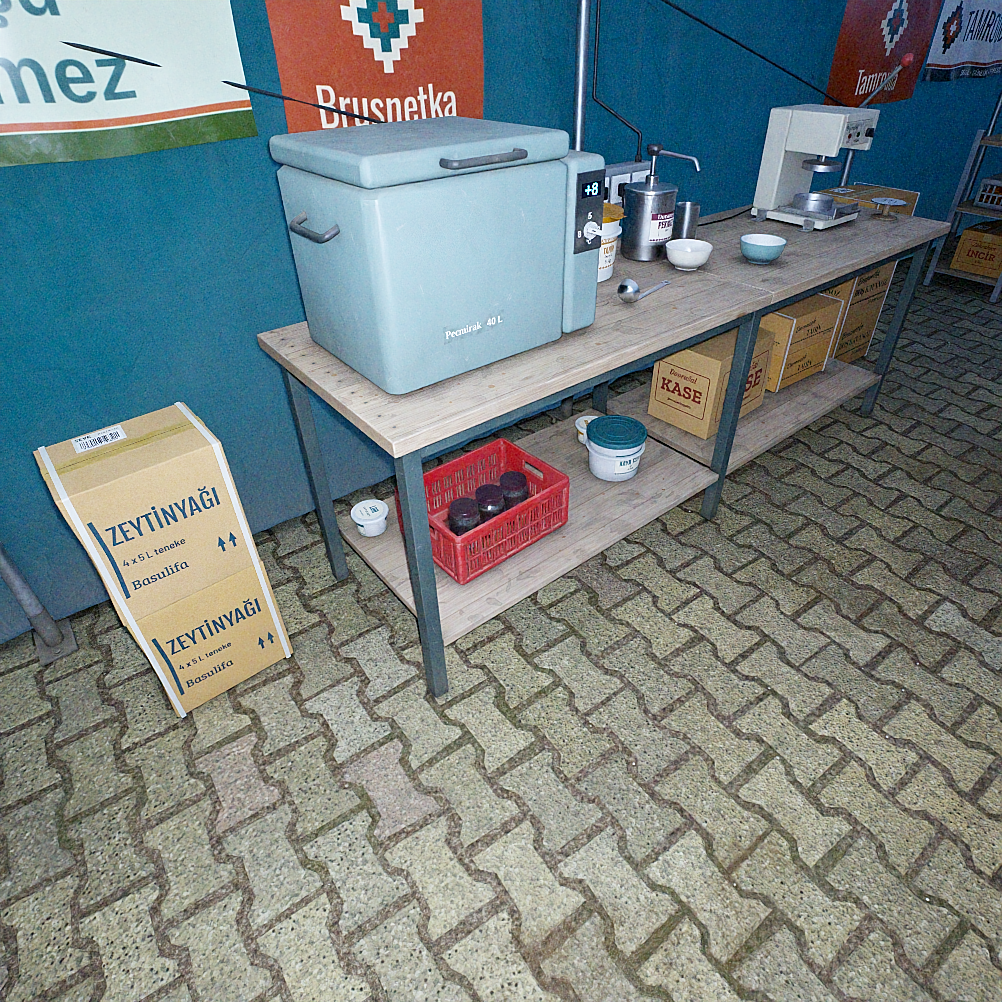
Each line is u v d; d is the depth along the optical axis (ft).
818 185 10.803
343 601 6.242
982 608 6.015
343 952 3.849
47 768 4.837
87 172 4.548
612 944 3.867
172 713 5.233
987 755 4.798
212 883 4.168
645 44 7.186
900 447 8.320
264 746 4.984
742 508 7.324
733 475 7.868
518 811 4.546
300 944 3.880
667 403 7.529
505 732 5.060
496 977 3.730
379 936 3.913
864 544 6.786
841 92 9.591
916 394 9.486
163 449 4.293
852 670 5.472
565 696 5.321
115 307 5.120
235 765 4.855
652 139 7.913
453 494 6.263
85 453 4.270
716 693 5.318
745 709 5.195
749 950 3.824
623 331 4.891
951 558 6.583
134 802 4.622
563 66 6.656
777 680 5.408
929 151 12.938
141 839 4.409
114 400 5.377
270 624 5.396
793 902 4.022
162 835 4.426
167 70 4.353
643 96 7.529
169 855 4.315
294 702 5.317
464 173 3.626
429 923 3.972
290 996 3.666
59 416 5.201
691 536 6.942
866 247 6.656
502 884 4.156
